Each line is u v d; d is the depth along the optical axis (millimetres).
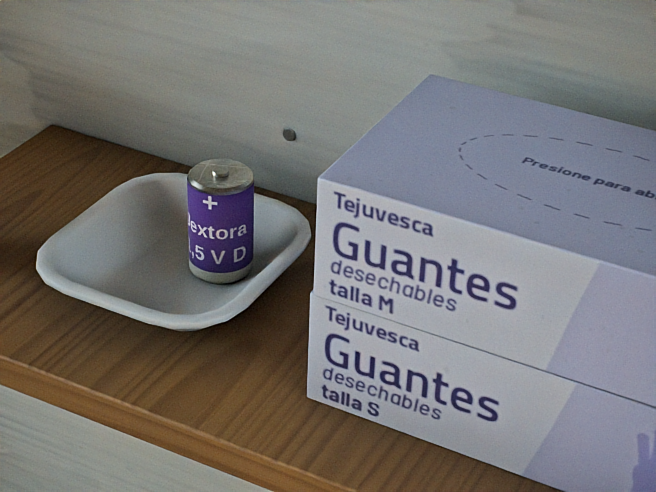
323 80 785
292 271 767
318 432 655
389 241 605
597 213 592
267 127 820
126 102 862
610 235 577
